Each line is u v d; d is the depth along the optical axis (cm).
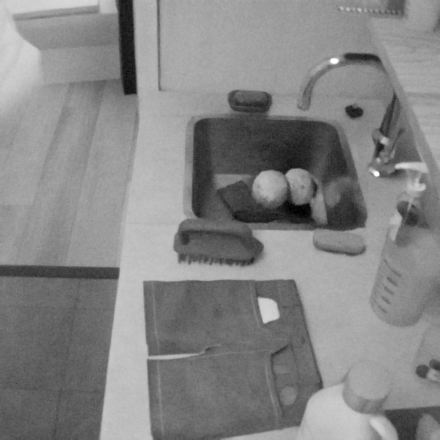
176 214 117.8
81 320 208.8
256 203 141.2
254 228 115.6
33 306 211.9
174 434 83.1
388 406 89.7
